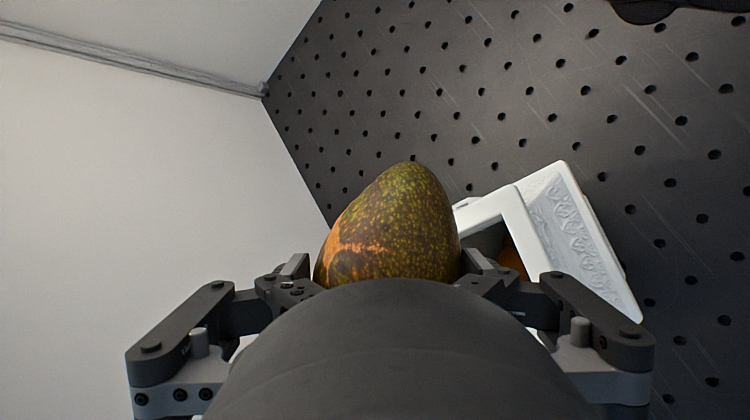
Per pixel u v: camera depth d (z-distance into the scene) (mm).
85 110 610
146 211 575
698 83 476
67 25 633
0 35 582
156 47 736
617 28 523
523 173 598
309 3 820
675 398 495
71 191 521
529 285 160
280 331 70
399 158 725
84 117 601
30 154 514
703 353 478
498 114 618
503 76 612
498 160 619
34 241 457
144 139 651
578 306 127
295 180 850
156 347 106
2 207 456
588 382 105
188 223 610
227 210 676
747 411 455
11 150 501
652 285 507
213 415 55
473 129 642
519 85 599
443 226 190
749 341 453
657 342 505
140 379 102
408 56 710
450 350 53
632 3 510
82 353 424
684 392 489
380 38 744
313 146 851
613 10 525
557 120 569
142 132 657
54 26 625
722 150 464
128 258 517
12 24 591
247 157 793
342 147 804
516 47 600
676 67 488
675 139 490
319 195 844
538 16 581
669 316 497
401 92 726
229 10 747
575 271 368
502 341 61
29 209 474
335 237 196
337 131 823
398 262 177
